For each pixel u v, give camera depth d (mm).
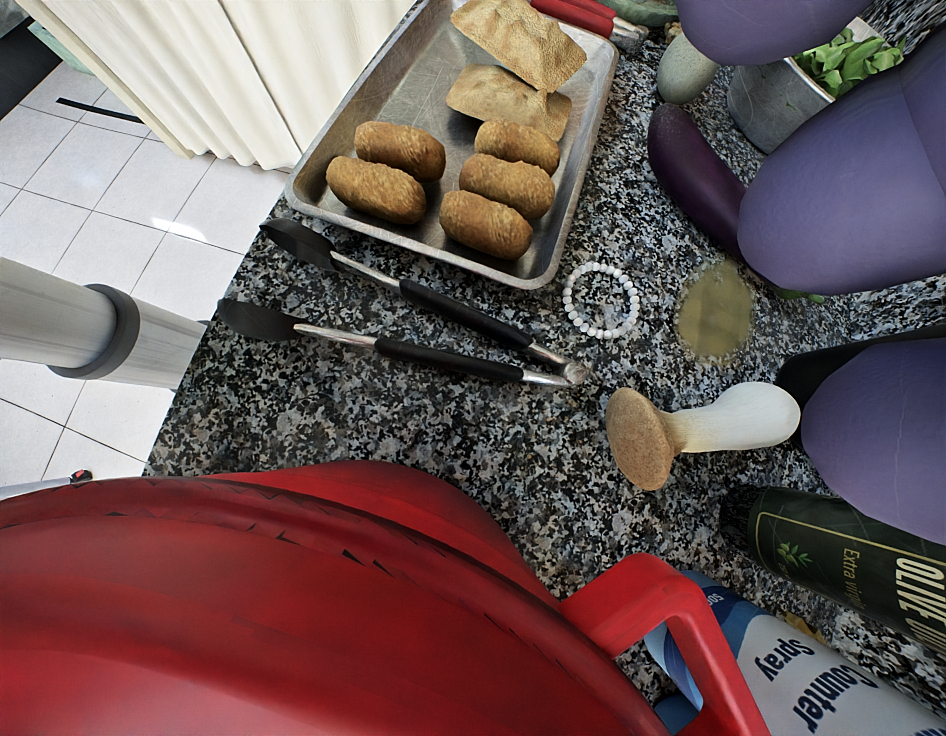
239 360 169
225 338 171
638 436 143
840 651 169
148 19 636
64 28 695
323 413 169
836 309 233
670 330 206
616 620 57
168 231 1119
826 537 119
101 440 942
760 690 93
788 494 151
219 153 1112
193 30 634
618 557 172
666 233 223
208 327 171
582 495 177
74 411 945
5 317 174
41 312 193
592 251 211
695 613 58
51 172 1105
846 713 74
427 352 157
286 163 1123
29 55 1139
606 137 236
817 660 91
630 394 149
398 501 74
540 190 176
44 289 197
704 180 193
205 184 1177
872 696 75
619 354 198
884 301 208
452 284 194
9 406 913
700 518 182
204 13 599
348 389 174
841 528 115
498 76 196
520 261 201
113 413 965
